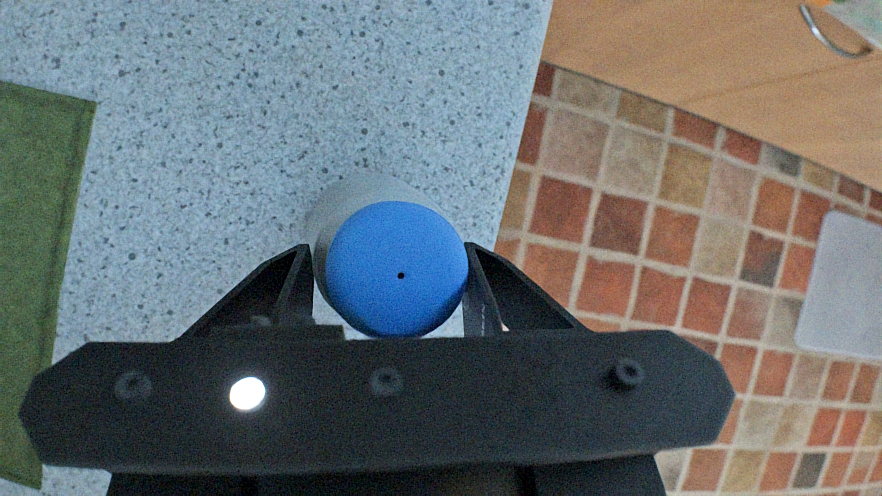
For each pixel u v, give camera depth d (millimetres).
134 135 202
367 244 118
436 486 76
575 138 1196
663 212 1267
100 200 202
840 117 847
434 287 122
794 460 1480
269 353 73
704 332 1337
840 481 1555
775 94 846
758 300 1365
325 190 221
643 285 1280
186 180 209
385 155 224
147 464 60
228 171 212
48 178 194
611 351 77
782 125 994
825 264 1400
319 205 190
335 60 215
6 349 198
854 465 1562
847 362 1480
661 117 1236
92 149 199
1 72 187
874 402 1542
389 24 218
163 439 62
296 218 219
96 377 68
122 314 209
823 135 972
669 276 1292
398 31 219
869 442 1566
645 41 792
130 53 198
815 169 1359
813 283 1398
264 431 65
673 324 1312
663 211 1266
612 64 932
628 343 78
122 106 200
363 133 221
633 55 863
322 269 142
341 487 75
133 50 198
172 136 205
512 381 72
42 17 188
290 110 214
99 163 200
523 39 230
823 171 1366
